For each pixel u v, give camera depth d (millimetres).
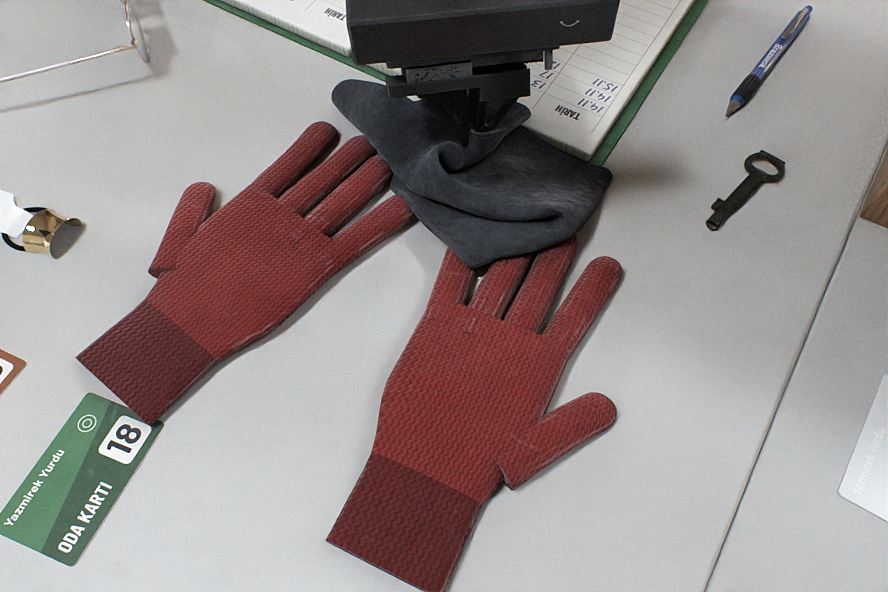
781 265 470
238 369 437
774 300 457
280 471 405
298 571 379
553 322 436
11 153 524
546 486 400
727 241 480
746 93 533
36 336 450
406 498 384
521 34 337
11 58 573
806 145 520
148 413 413
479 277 468
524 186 476
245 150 524
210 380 434
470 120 495
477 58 432
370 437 415
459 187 463
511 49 345
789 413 420
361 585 375
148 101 549
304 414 422
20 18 596
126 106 547
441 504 383
